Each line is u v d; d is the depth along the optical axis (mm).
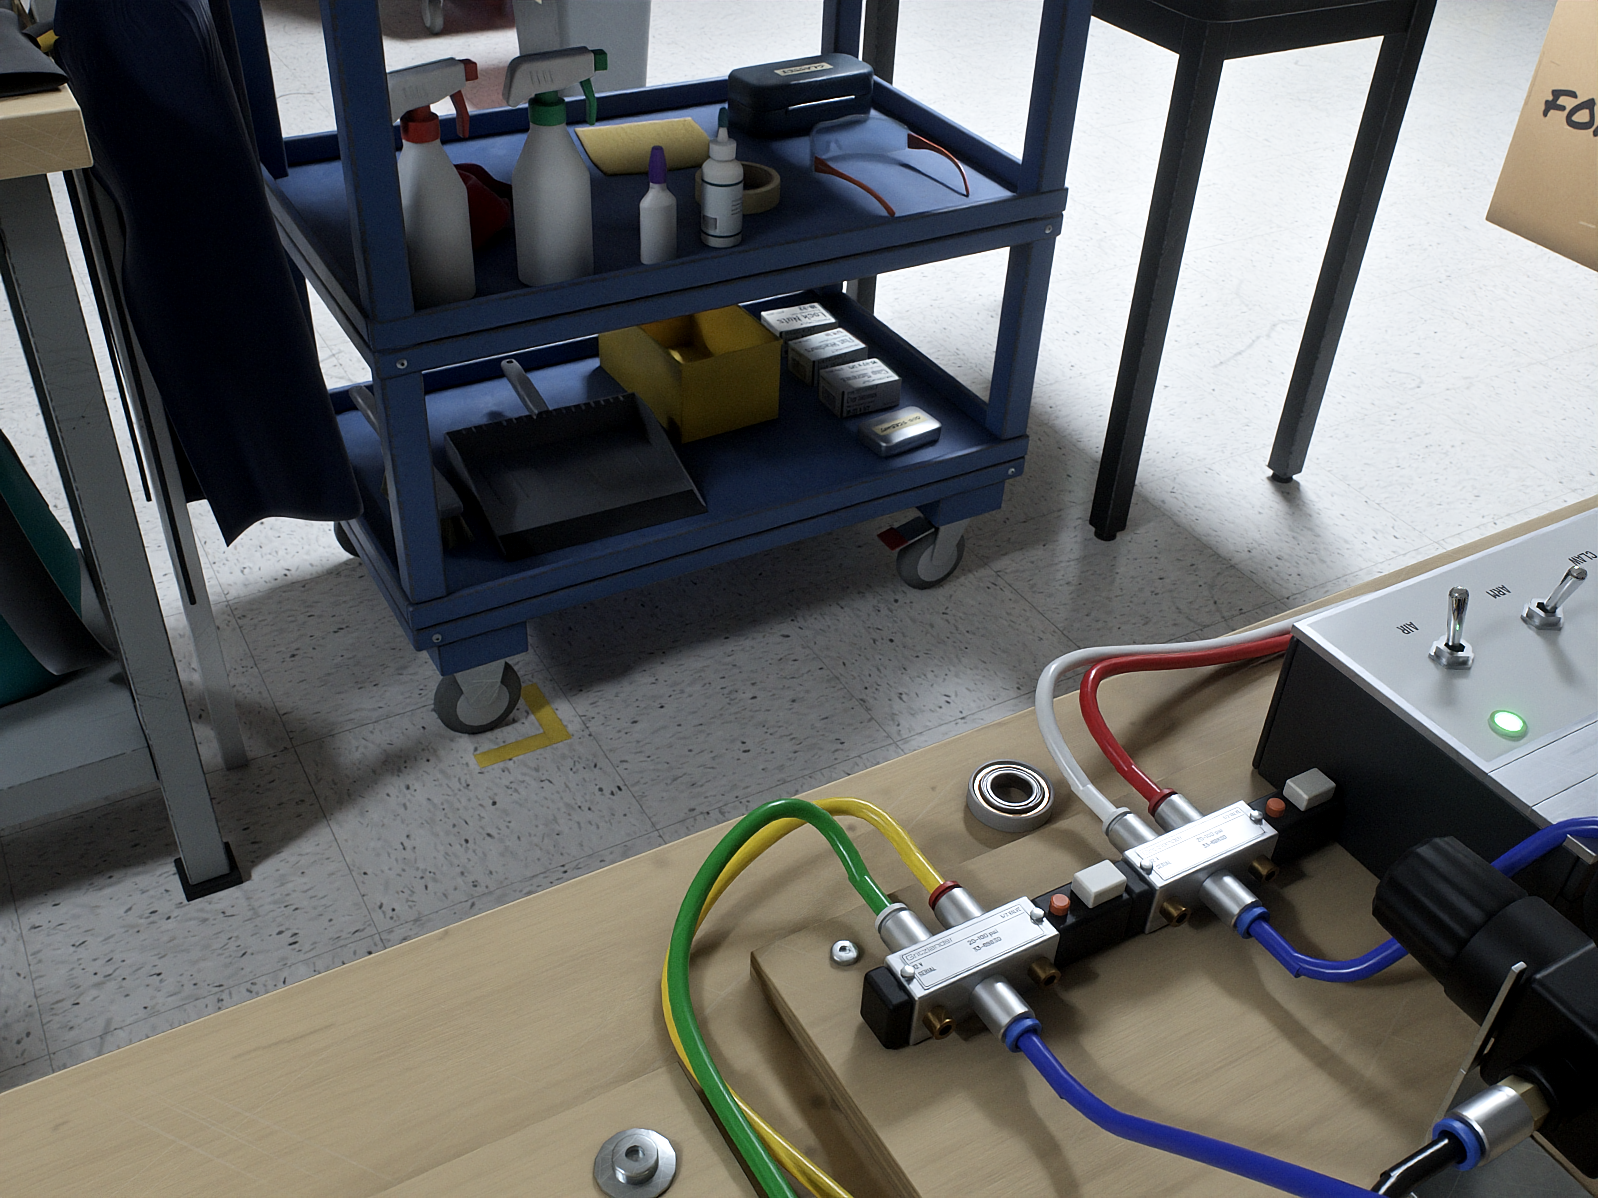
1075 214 3027
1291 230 3017
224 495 1424
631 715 1773
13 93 1060
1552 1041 357
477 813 1635
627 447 1855
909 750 1748
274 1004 461
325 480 1426
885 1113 427
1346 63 3910
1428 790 477
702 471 1829
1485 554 548
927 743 1759
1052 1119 428
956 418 1959
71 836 1580
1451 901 387
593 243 1572
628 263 1538
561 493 1769
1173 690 601
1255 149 3372
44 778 1369
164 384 1329
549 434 1851
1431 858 396
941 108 3485
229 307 1321
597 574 1641
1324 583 2053
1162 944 481
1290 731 525
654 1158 398
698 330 2054
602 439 1870
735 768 1710
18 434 2194
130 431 1519
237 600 1910
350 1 1188
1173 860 479
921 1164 415
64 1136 422
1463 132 3532
